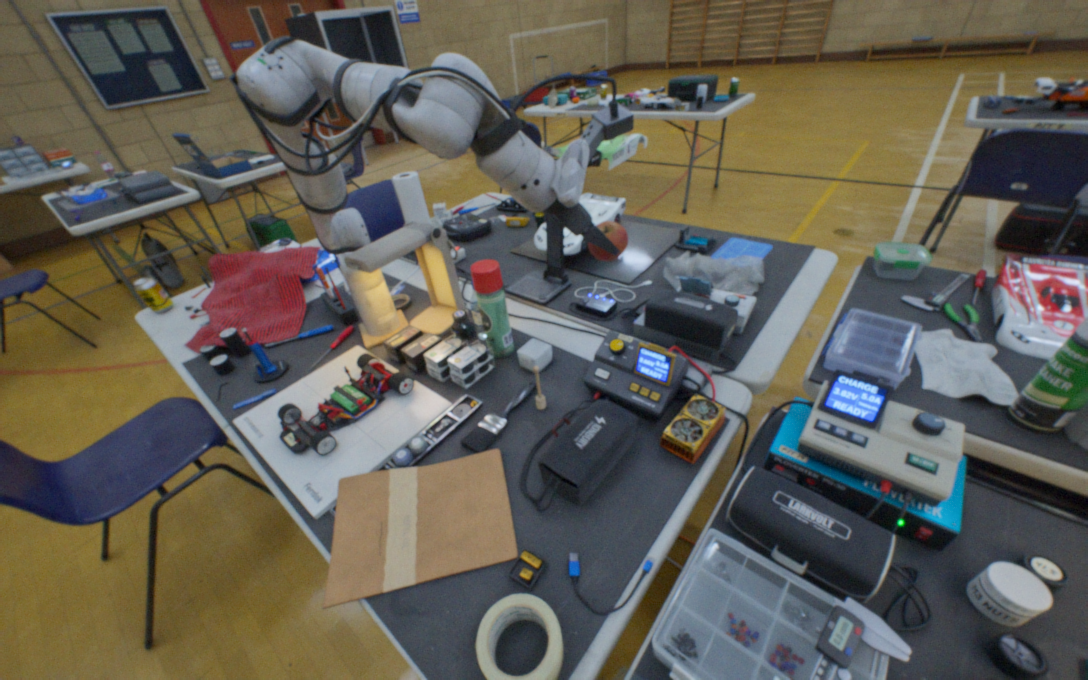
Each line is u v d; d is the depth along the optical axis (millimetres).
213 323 1252
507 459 789
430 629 578
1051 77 5657
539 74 9270
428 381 992
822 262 1221
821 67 8375
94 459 1334
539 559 629
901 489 584
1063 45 6941
